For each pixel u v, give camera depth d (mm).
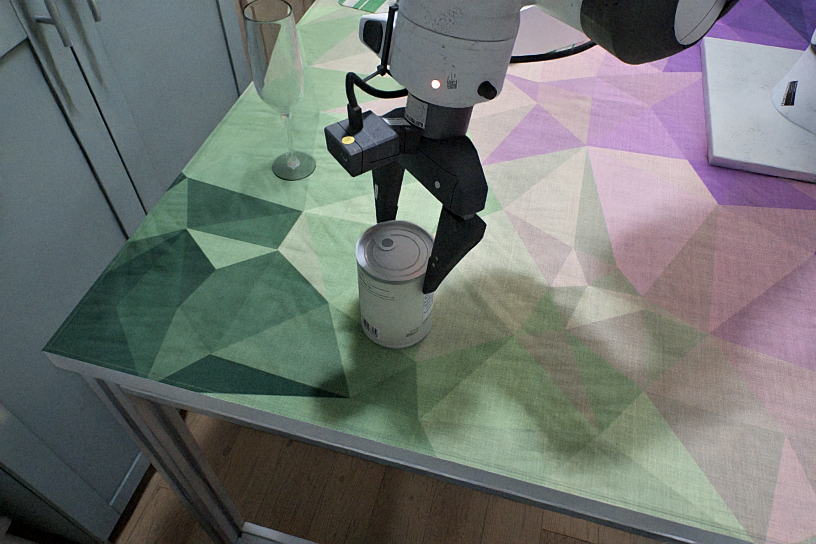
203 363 609
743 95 896
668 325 647
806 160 801
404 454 565
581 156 826
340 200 764
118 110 1014
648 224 744
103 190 1026
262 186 778
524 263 700
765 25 1065
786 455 555
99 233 1044
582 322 648
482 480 561
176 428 812
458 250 491
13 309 894
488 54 412
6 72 798
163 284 673
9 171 835
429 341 630
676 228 740
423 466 574
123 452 1262
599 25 392
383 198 570
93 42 927
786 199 777
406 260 558
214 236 721
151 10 1052
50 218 927
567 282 683
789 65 951
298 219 741
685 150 838
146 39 1055
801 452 557
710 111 869
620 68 969
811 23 1072
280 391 590
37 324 948
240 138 840
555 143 844
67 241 973
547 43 975
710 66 945
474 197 467
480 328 641
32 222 894
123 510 1297
